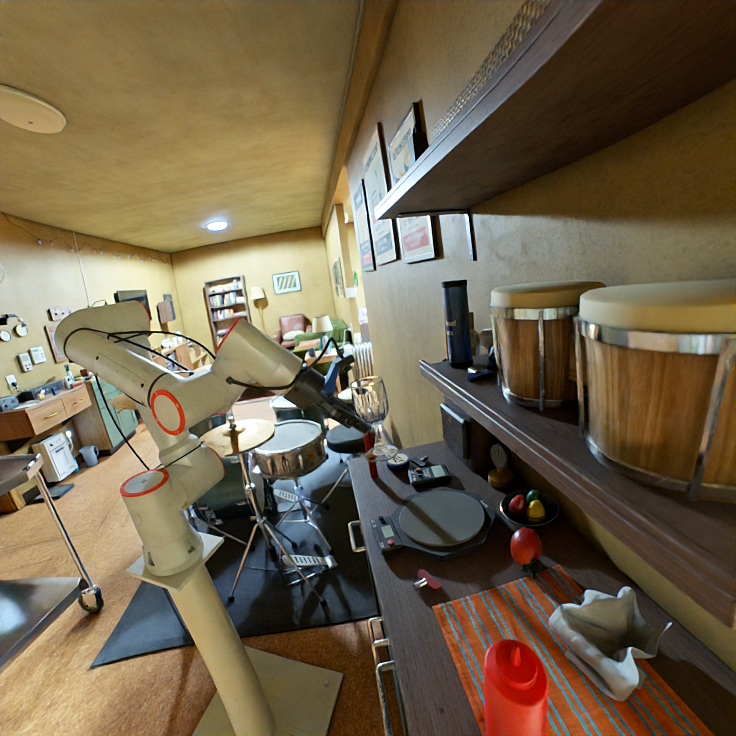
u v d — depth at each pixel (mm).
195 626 712
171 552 654
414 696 362
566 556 531
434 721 336
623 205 393
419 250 1257
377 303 2380
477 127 322
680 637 381
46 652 1242
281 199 4285
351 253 7062
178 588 611
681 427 210
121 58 1280
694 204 311
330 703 956
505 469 798
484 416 448
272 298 7030
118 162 2151
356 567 1590
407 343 1749
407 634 448
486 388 537
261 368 569
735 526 192
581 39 193
